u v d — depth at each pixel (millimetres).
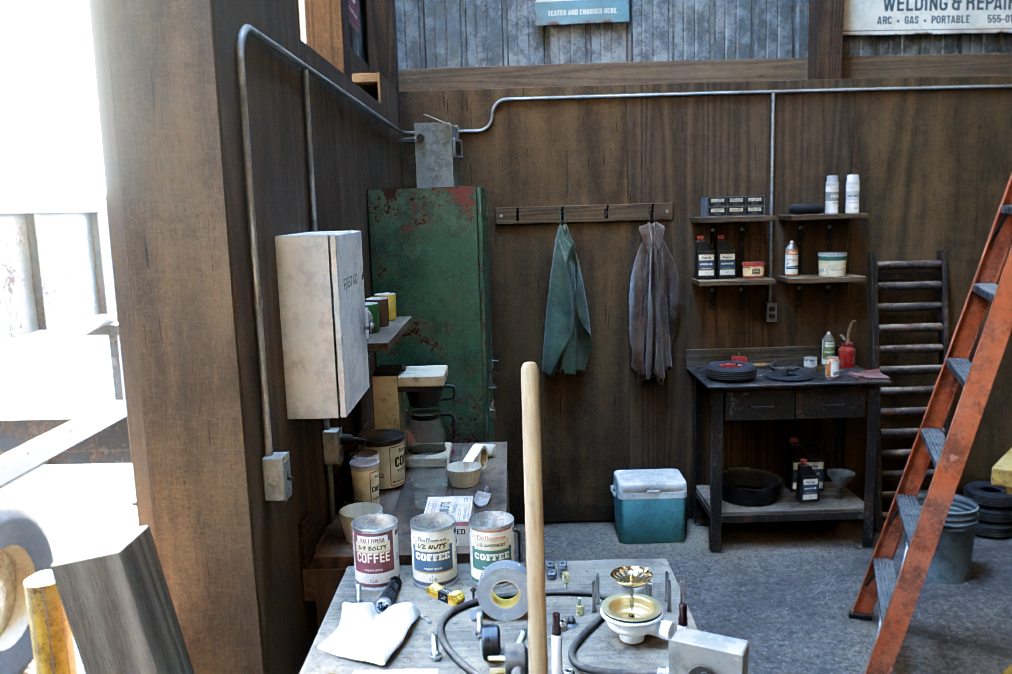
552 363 4577
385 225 3399
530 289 4626
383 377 2876
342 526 2291
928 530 2898
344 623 1638
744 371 4217
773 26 4586
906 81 4442
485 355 3482
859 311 4633
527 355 4683
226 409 1761
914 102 4458
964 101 4455
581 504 4815
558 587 1828
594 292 4627
